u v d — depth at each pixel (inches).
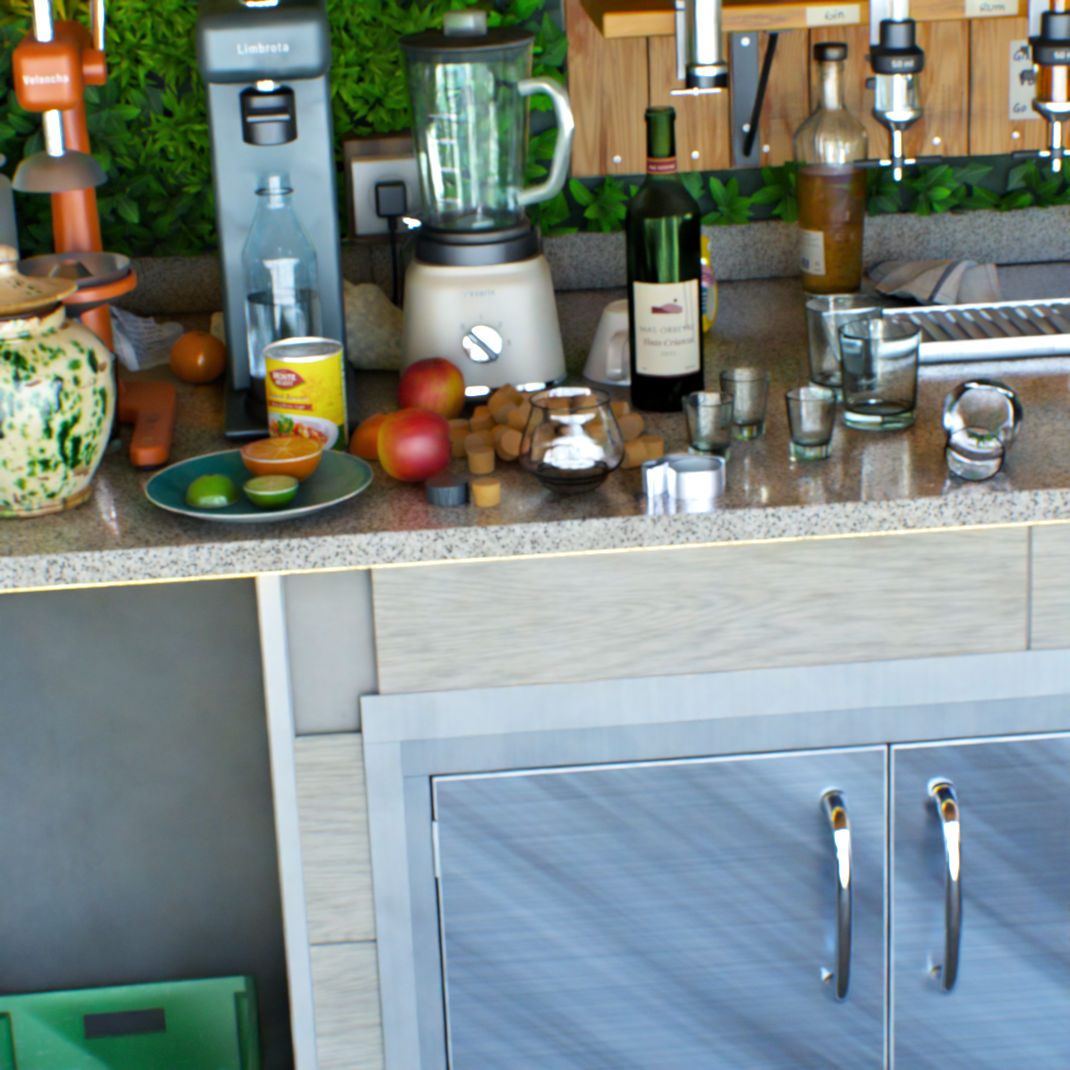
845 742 97.96
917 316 114.68
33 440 94.01
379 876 98.05
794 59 122.49
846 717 97.65
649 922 99.63
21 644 120.03
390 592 94.73
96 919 124.65
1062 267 125.27
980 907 100.54
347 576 94.78
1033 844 99.87
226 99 104.62
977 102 123.81
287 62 100.02
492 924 99.14
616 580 95.27
